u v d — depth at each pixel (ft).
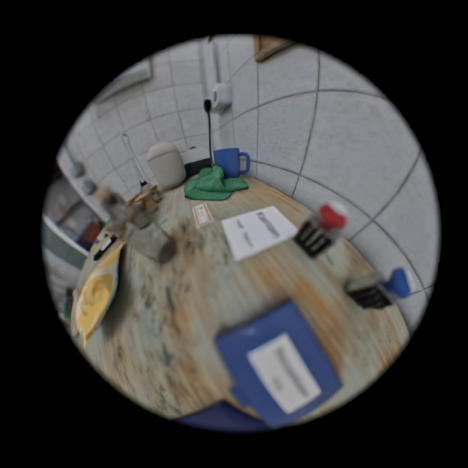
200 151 0.931
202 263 0.308
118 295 0.183
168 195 0.762
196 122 0.910
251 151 0.717
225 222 0.430
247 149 0.745
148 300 0.206
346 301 0.169
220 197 0.592
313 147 0.301
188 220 0.468
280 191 0.641
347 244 0.310
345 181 0.256
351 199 0.264
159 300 0.213
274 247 0.338
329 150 0.246
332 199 0.355
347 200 0.284
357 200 0.239
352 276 0.216
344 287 0.201
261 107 0.343
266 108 0.327
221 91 0.332
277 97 0.224
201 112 0.805
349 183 0.243
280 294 0.232
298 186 0.517
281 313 0.165
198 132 1.061
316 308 0.186
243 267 0.296
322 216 0.185
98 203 0.654
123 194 0.978
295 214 0.459
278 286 0.248
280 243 0.348
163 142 0.521
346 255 0.277
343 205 0.312
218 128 0.941
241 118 0.540
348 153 0.182
